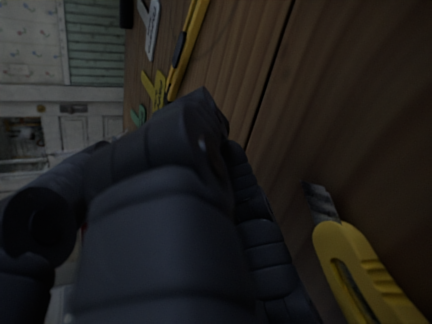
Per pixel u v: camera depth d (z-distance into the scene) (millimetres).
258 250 83
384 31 67
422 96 61
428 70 61
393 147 65
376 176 68
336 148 77
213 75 147
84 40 1737
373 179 69
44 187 55
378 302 67
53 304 2897
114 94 1986
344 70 74
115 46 1814
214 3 141
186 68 183
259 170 113
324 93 80
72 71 1820
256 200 90
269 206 91
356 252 69
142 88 320
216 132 52
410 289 67
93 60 1823
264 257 81
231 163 93
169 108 53
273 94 102
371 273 68
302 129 89
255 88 112
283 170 99
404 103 63
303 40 87
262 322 75
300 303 73
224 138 66
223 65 136
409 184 63
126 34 404
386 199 67
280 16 96
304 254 91
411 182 63
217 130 54
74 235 57
